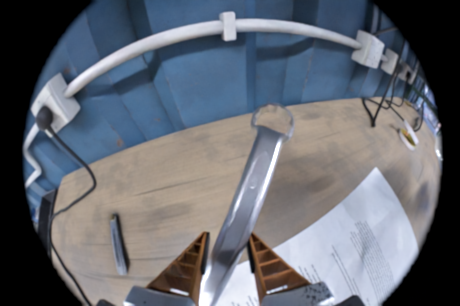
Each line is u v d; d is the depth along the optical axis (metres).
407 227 0.100
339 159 0.205
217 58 0.187
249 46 0.191
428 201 0.098
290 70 0.262
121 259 0.124
